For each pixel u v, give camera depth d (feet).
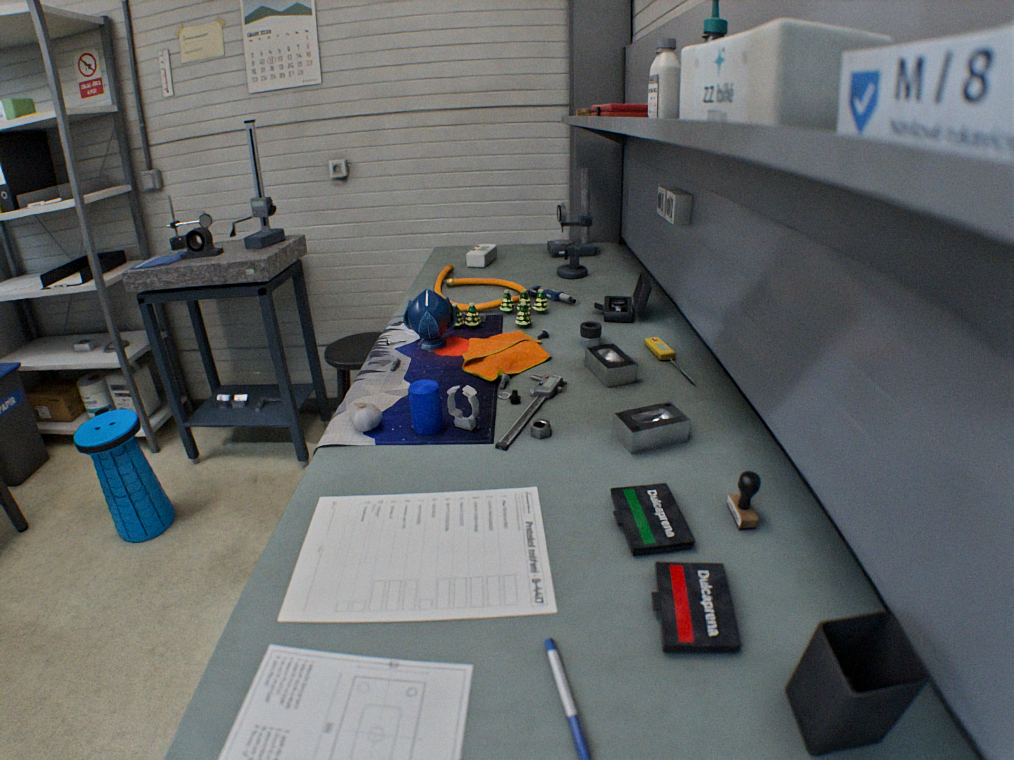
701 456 2.512
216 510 6.313
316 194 7.032
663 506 2.138
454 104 6.513
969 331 1.195
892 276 1.534
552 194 7.024
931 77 0.704
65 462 7.170
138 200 7.003
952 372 1.310
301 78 6.311
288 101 6.462
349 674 1.524
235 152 6.747
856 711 1.074
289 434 7.919
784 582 1.781
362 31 6.083
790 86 1.207
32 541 5.556
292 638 1.642
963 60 0.628
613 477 2.402
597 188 6.322
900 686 1.043
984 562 1.108
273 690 1.454
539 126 6.630
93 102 6.316
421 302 3.543
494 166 6.869
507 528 2.124
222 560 5.539
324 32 6.073
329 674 1.520
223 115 6.512
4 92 6.153
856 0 1.486
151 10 5.795
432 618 1.729
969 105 0.631
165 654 4.349
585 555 1.979
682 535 1.981
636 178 5.522
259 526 6.070
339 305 7.762
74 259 7.389
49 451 7.436
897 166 0.578
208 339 8.025
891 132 0.841
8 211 5.834
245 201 7.060
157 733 3.613
